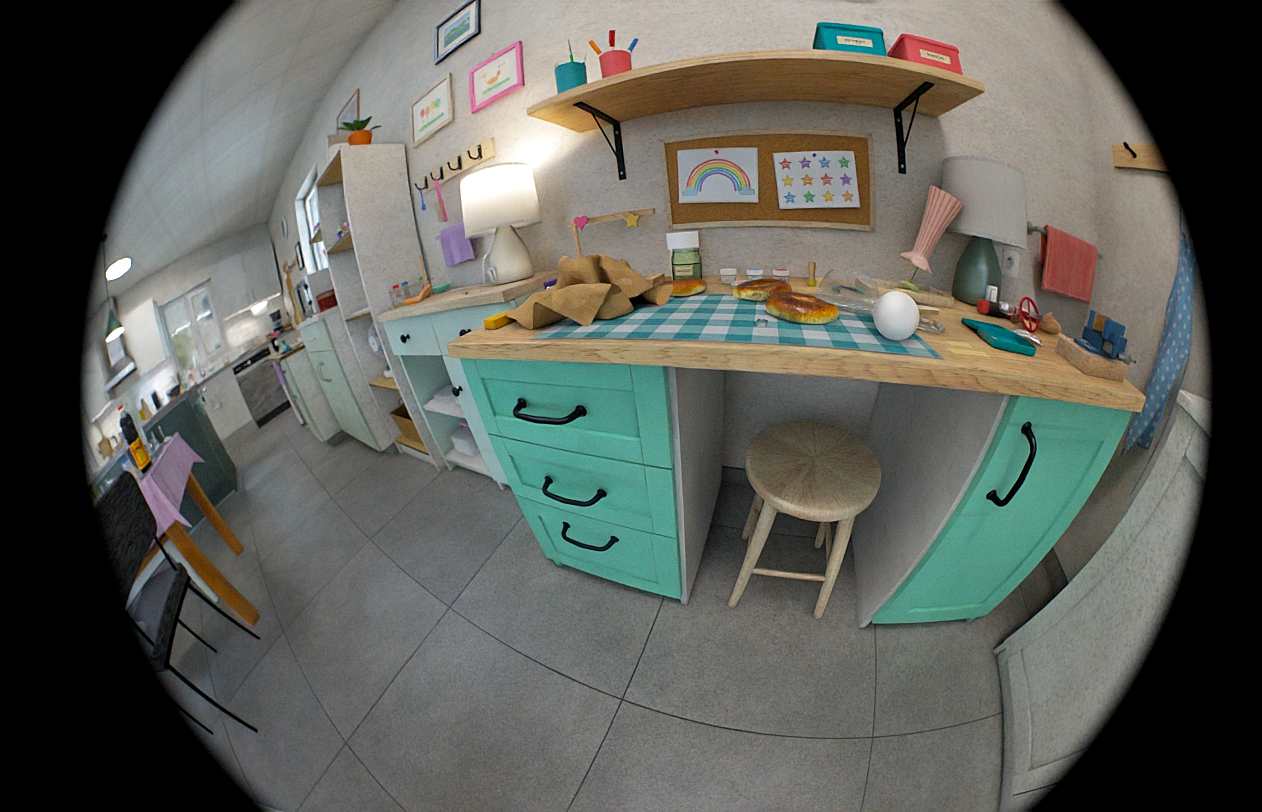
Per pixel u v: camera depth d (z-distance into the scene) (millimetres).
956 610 430
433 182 965
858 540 778
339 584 738
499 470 1127
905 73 279
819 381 875
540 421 484
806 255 729
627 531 627
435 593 787
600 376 457
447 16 563
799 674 528
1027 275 455
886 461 685
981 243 420
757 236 753
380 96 818
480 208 683
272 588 605
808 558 819
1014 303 511
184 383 725
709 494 885
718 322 428
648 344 383
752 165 658
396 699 445
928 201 428
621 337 410
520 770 357
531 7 532
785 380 914
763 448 636
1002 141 327
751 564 638
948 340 313
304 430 1909
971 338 314
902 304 283
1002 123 298
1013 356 252
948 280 592
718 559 877
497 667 598
